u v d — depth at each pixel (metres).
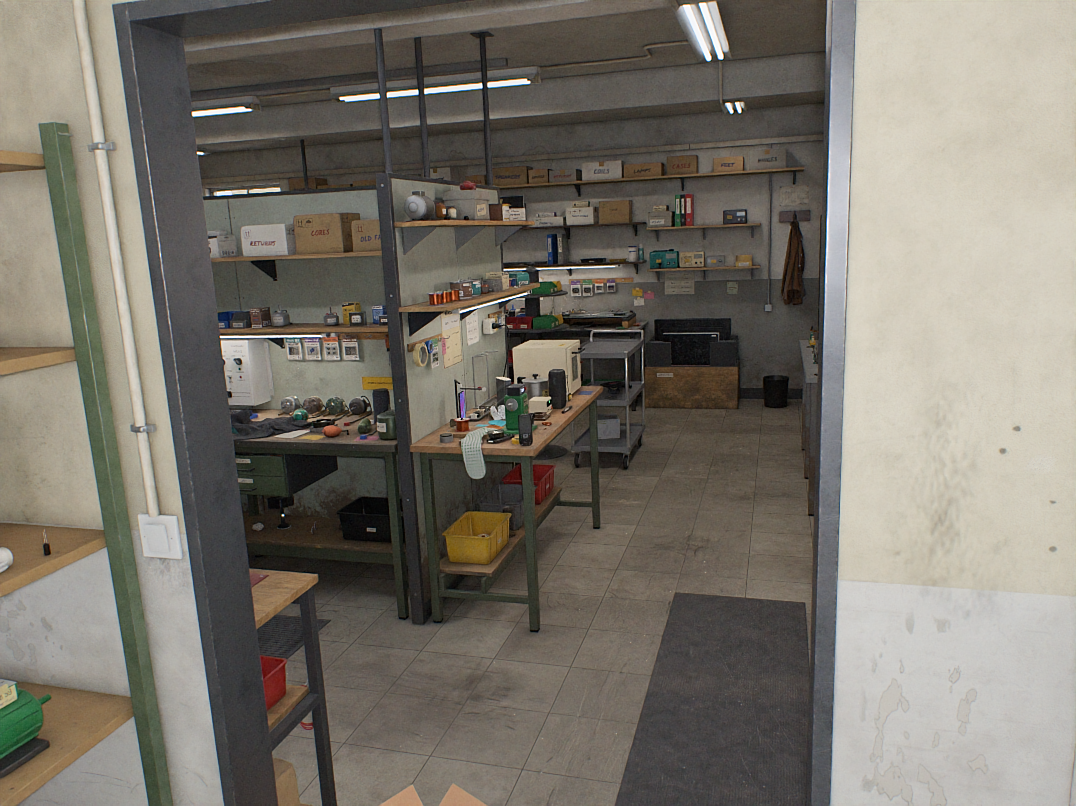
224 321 4.187
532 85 5.774
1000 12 1.015
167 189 1.433
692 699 3.030
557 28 4.348
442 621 3.743
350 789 2.621
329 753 2.312
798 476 5.650
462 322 4.124
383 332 4.167
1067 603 1.137
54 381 1.550
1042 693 1.171
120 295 1.444
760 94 5.380
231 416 3.959
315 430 3.858
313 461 4.002
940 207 1.078
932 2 1.032
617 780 2.608
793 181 7.710
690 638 3.480
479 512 4.028
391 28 3.259
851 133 1.084
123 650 1.595
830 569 1.212
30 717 1.464
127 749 1.701
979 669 1.189
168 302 1.439
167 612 1.593
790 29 4.601
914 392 1.134
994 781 1.217
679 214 7.817
